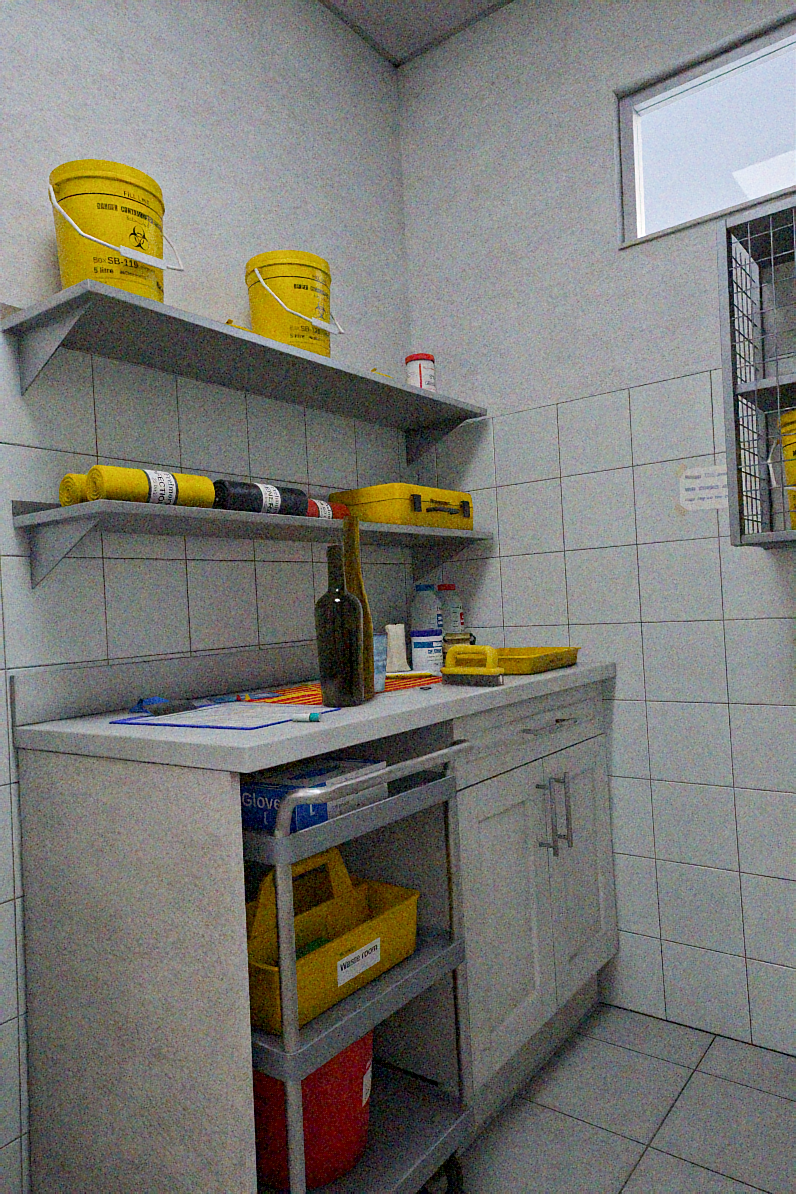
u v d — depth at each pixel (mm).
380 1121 1475
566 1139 1633
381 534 1947
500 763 1678
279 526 1646
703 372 1959
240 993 1098
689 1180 1512
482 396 2324
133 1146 1245
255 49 1999
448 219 2378
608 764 2125
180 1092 1176
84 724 1394
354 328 2253
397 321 2419
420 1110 1499
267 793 1245
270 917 1342
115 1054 1269
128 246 1414
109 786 1266
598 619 2131
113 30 1677
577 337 2147
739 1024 1951
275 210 2025
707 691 1970
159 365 1684
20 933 1431
